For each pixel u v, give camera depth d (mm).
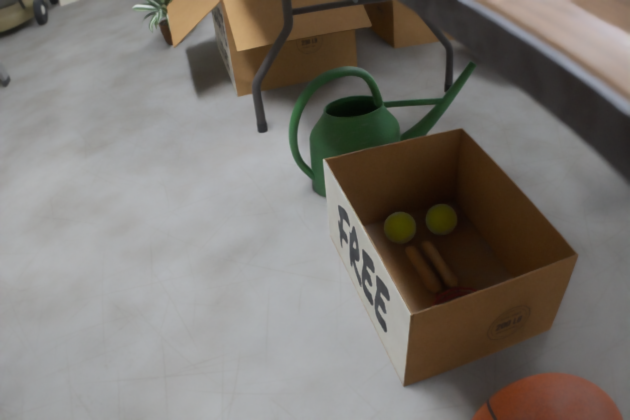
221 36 1713
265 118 1540
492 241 1046
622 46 106
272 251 1122
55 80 1998
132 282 1087
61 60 2174
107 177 1396
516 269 971
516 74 125
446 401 813
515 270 976
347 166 1036
